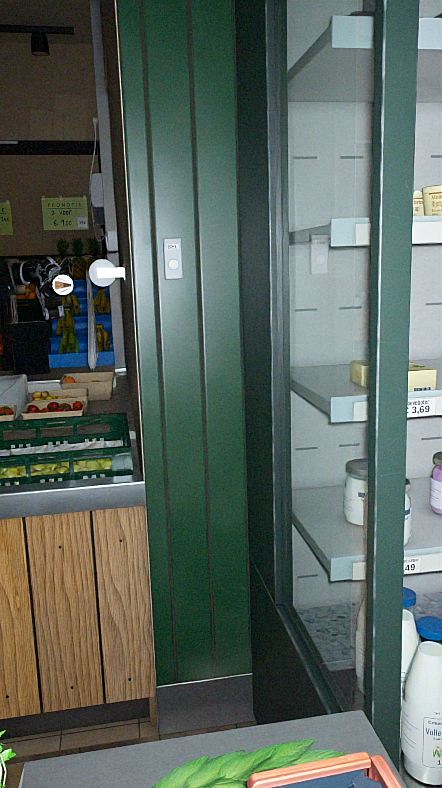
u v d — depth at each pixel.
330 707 1.031
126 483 1.514
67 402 2.083
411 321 1.420
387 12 0.668
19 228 4.390
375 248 0.724
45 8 3.433
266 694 1.488
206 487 1.548
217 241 1.440
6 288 2.892
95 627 1.583
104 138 3.458
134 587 1.581
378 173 0.704
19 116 4.009
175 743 0.527
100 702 1.624
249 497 1.532
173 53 1.351
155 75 1.353
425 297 1.415
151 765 0.505
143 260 1.420
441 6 1.302
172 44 1.348
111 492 1.511
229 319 1.479
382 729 0.837
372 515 0.784
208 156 1.403
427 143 1.351
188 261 1.438
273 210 1.183
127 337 2.158
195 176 1.407
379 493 0.772
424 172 1.361
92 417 1.825
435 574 1.555
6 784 0.454
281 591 1.335
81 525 1.528
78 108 4.058
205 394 1.503
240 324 1.485
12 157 4.075
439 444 1.490
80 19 3.596
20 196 4.246
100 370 2.611
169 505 1.540
